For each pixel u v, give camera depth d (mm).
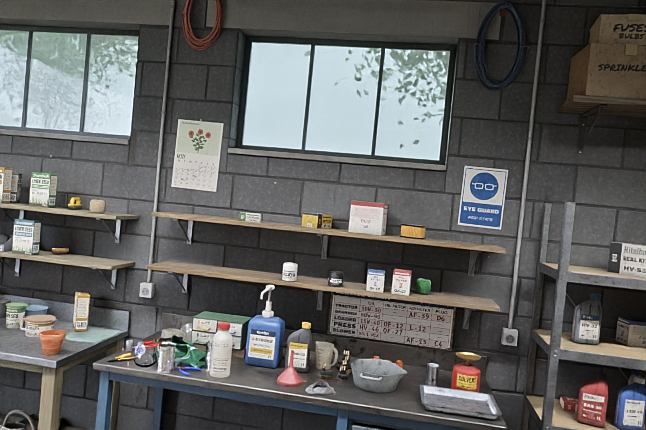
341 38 2985
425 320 2814
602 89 2401
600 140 2677
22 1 3193
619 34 2412
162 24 3051
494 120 2764
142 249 3084
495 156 2760
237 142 3108
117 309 3113
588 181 2688
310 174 2919
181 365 2478
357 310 2872
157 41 3056
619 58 2389
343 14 2880
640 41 2393
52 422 2508
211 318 2705
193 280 3036
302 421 2941
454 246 2554
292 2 2925
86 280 3143
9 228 3223
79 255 3122
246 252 2983
